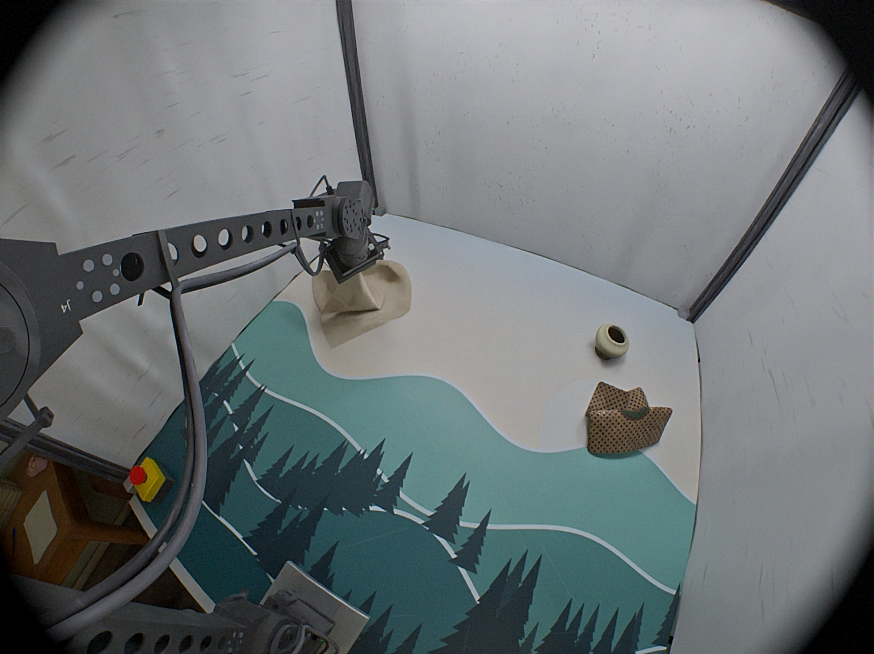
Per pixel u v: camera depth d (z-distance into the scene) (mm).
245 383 584
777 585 144
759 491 251
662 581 304
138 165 311
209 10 261
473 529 409
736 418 374
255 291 679
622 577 326
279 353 634
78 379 303
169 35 237
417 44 511
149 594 648
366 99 680
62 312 71
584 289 737
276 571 354
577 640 272
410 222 945
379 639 295
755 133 301
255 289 677
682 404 512
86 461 307
